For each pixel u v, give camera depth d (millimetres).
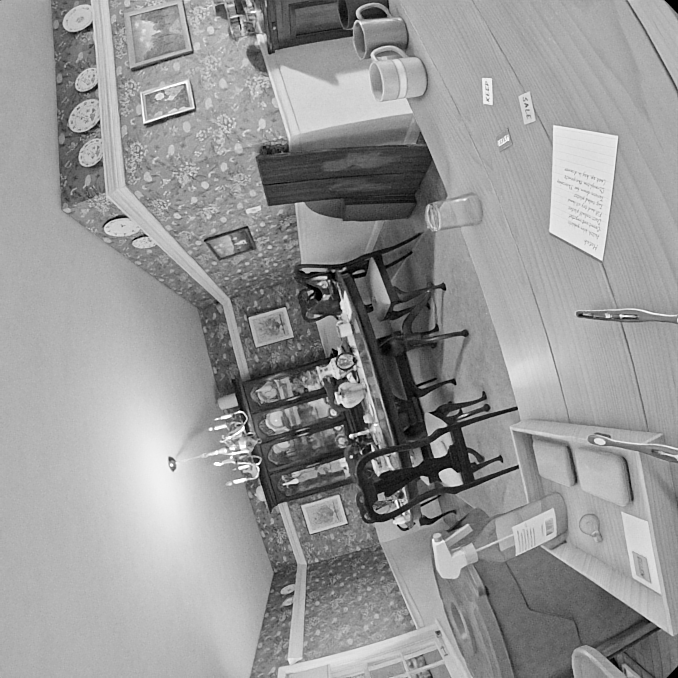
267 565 4455
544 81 393
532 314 597
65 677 1066
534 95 419
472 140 607
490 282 709
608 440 383
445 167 739
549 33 354
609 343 431
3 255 1418
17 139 1629
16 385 1345
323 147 2329
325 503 4751
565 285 493
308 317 5031
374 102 2168
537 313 582
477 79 522
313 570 4437
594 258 419
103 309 2340
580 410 523
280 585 4213
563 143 404
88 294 2174
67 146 2052
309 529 4695
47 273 1755
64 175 2028
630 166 322
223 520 3493
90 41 2063
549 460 599
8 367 1321
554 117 402
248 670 2606
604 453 461
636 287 364
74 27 2158
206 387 4389
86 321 2081
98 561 1503
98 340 2179
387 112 2163
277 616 3494
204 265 3659
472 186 662
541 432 574
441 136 708
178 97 2102
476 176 637
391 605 3215
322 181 2488
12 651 925
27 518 1183
